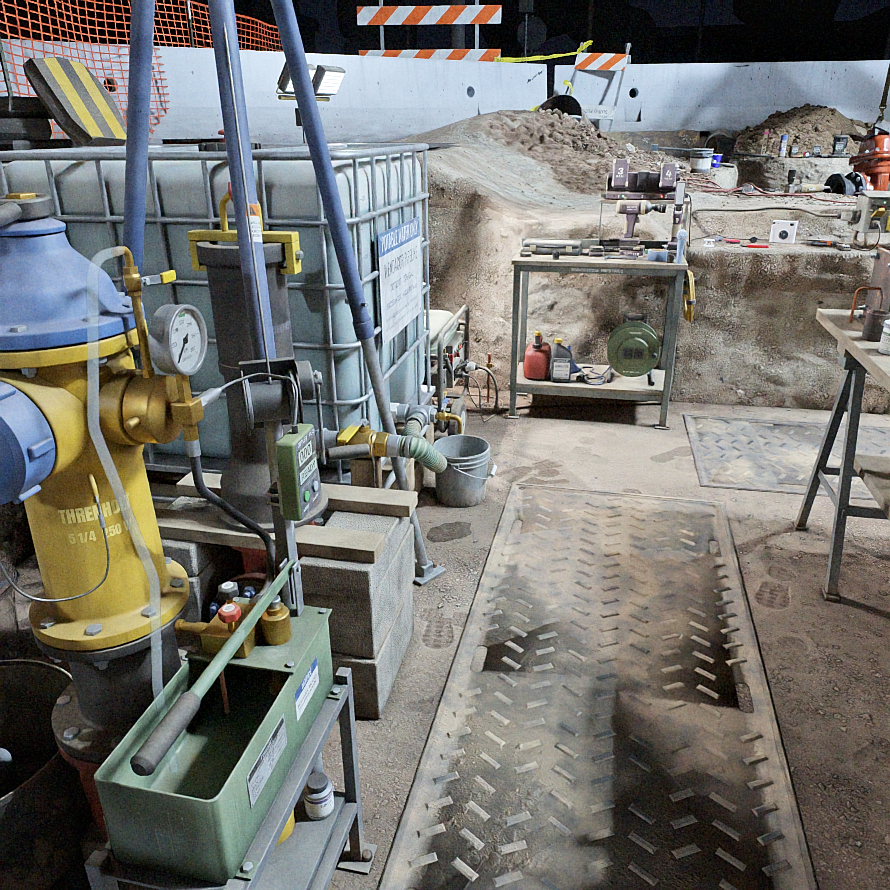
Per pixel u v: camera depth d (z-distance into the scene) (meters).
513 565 2.712
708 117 8.903
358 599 1.883
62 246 1.120
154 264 2.259
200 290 2.260
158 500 2.589
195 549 1.951
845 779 1.822
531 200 4.984
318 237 2.113
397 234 2.493
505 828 1.697
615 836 1.676
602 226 4.112
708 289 4.083
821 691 2.104
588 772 1.842
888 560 2.729
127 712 1.378
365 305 2.059
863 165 6.384
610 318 4.313
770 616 2.426
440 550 2.822
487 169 5.489
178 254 2.229
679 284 3.628
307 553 1.888
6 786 1.686
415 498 2.115
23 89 5.963
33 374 1.079
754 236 4.336
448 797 1.772
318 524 2.090
